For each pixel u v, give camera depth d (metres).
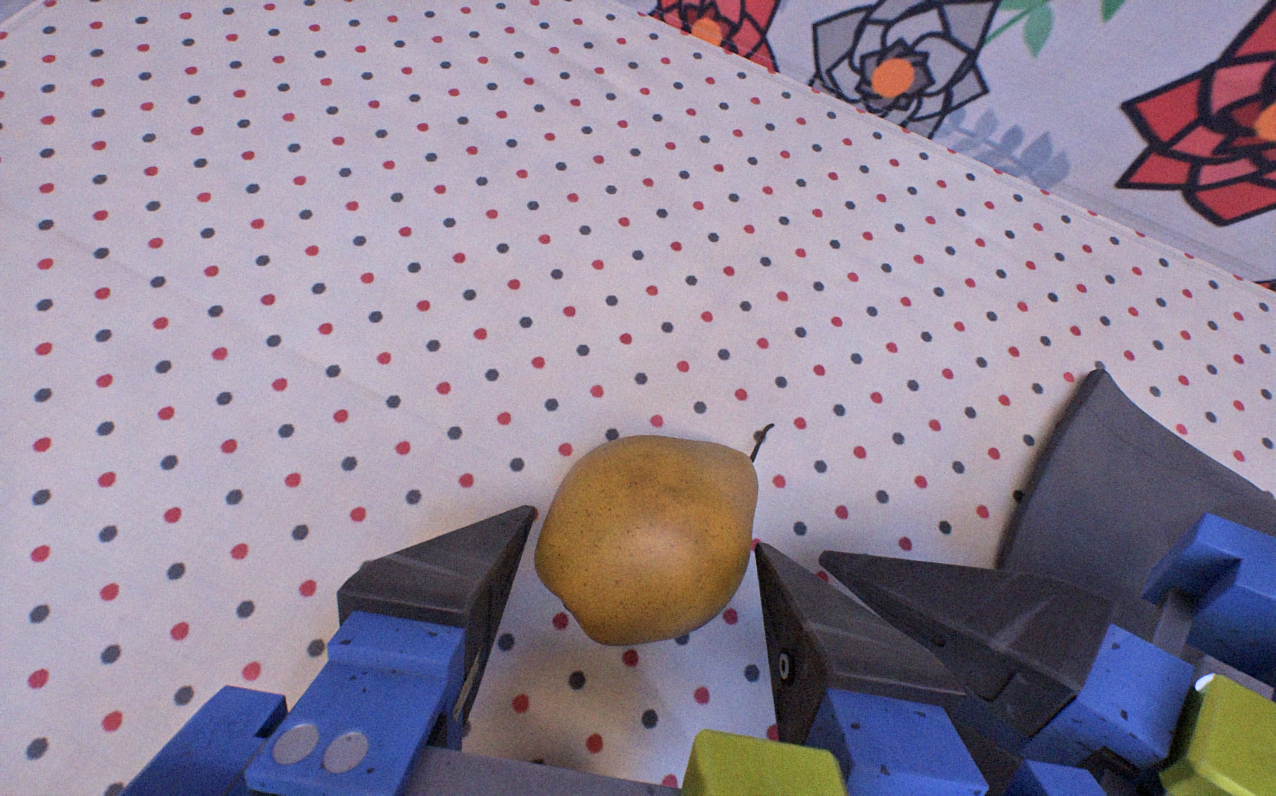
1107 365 0.236
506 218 0.228
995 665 0.115
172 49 0.240
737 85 0.274
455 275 0.215
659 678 0.170
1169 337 0.245
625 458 0.142
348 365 0.196
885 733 0.085
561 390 0.202
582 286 0.220
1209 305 0.255
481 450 0.190
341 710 0.080
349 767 0.073
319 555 0.172
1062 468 0.202
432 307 0.209
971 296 0.241
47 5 0.241
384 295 0.208
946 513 0.202
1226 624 0.118
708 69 0.276
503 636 0.170
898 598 0.129
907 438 0.211
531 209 0.231
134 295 0.197
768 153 0.259
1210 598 0.120
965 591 0.124
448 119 0.244
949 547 0.197
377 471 0.184
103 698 0.152
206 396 0.186
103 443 0.177
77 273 0.197
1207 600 0.121
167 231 0.208
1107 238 0.264
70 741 0.148
